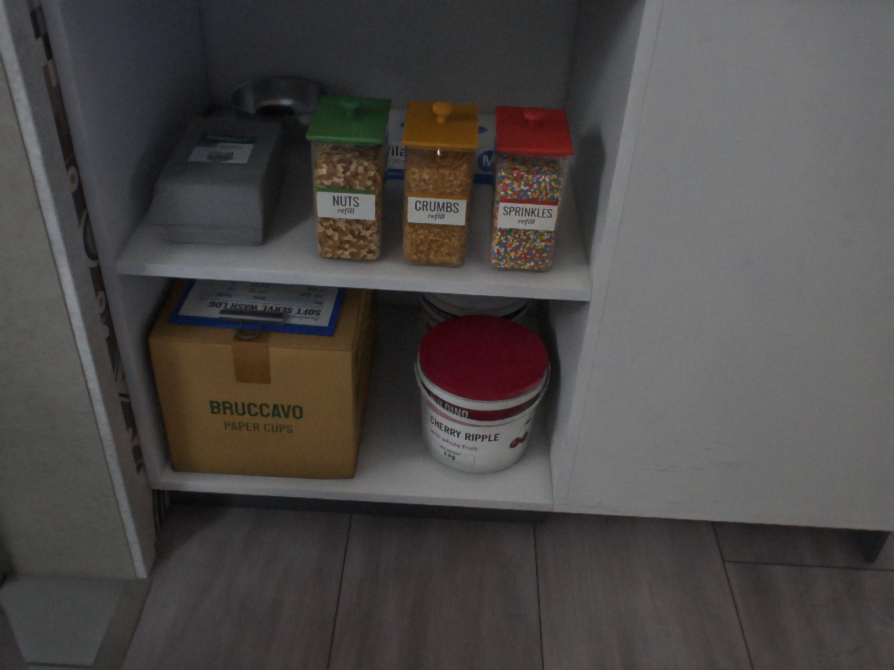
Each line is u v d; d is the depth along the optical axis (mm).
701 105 943
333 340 1199
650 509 1330
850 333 1120
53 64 936
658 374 1170
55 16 905
